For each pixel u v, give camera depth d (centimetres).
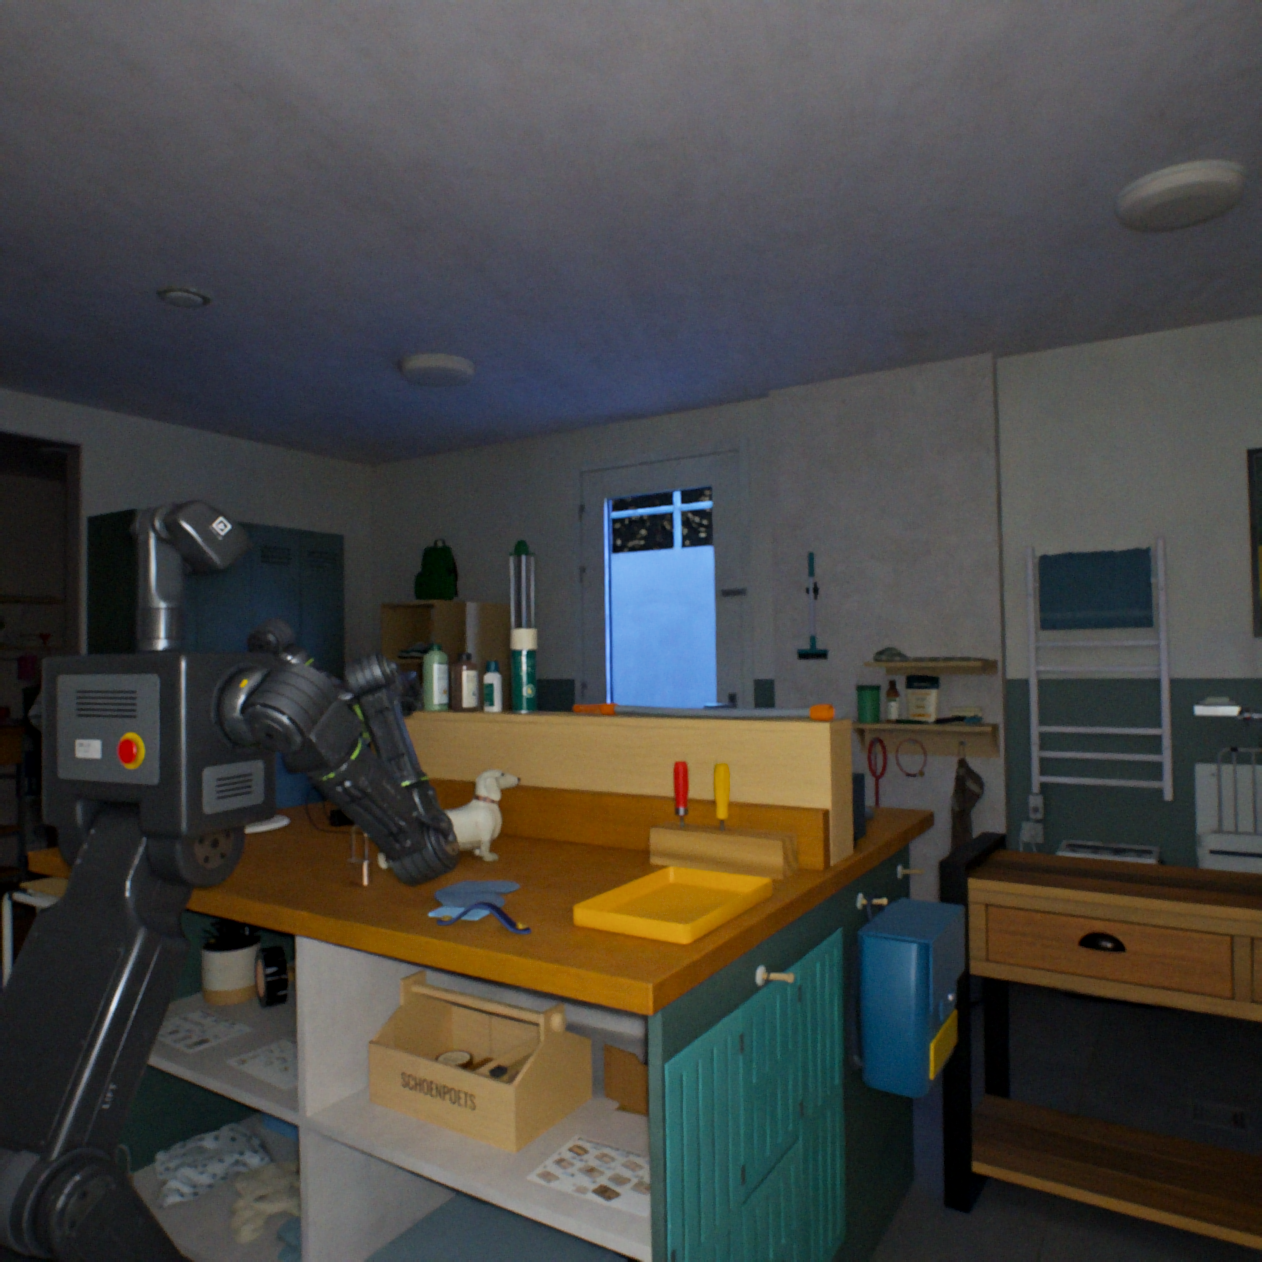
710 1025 134.1
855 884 190.6
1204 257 285.7
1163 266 292.7
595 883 163.5
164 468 467.0
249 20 172.7
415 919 142.3
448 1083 155.3
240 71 188.1
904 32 179.7
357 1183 169.1
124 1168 203.7
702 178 236.1
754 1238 140.1
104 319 324.1
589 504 495.5
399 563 570.4
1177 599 349.8
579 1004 201.7
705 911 143.4
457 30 177.4
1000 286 309.0
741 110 206.1
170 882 121.8
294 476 535.4
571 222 259.4
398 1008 171.8
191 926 220.2
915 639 392.8
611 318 334.9
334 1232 164.1
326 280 295.8
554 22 175.7
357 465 576.1
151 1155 209.2
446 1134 153.8
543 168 229.9
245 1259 175.0
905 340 362.8
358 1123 157.7
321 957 164.2
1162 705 344.7
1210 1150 210.7
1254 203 250.0
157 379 395.5
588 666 494.1
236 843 126.2
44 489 605.3
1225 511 341.8
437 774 226.8
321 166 226.4
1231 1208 188.0
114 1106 109.1
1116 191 243.8
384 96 198.3
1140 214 244.9
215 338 346.8
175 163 222.8
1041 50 185.1
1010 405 383.2
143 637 127.0
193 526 125.9
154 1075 210.7
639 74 192.5
